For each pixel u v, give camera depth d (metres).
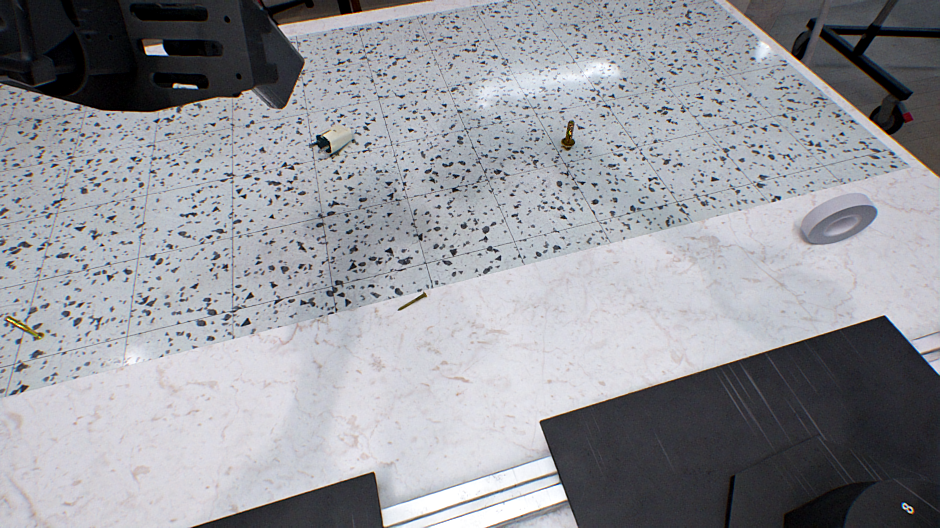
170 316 0.547
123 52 0.225
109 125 0.745
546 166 0.676
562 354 0.512
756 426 0.419
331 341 0.526
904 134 1.898
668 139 0.704
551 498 0.395
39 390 0.499
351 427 0.471
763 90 0.768
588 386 0.491
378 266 0.582
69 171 0.687
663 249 0.590
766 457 0.405
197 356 0.518
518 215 0.625
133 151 0.709
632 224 0.613
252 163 0.690
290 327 0.537
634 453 0.408
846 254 0.581
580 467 0.403
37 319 0.547
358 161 0.689
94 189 0.666
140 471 0.451
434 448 0.459
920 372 0.445
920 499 0.310
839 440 0.411
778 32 2.337
